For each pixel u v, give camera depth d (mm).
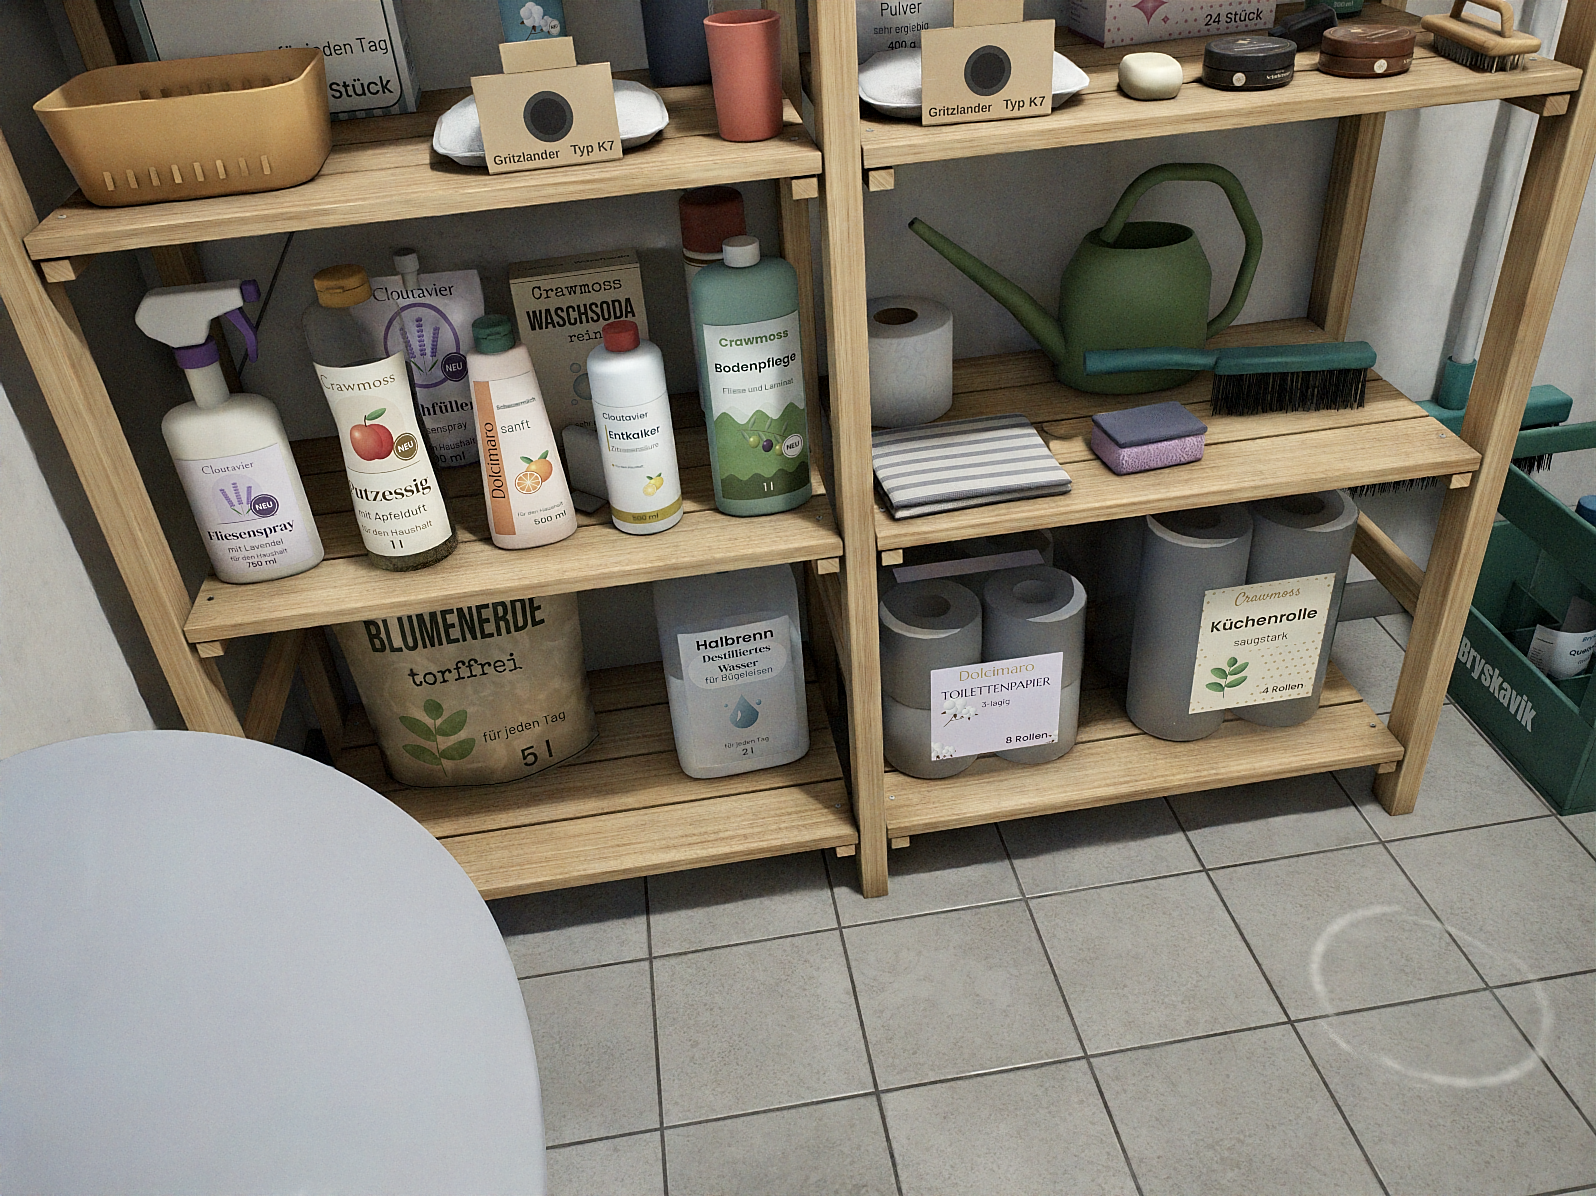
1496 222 1417
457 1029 673
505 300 1363
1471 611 1552
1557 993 1251
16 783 755
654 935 1387
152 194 955
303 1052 645
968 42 964
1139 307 1296
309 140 967
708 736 1400
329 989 678
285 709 1552
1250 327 1474
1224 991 1279
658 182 955
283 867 733
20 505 991
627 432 1120
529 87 936
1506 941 1306
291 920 707
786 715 1409
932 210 1376
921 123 1008
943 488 1166
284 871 731
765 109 981
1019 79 982
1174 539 1303
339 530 1227
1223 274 1466
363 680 1387
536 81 935
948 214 1381
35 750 770
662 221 1341
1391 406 1292
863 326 1039
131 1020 652
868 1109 1197
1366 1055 1209
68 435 994
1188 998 1275
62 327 960
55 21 1163
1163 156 1380
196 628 1106
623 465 1140
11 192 910
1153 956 1320
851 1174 1145
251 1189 580
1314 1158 1128
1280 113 994
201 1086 625
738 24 942
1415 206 1454
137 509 1050
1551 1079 1176
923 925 1373
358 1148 604
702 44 1144
